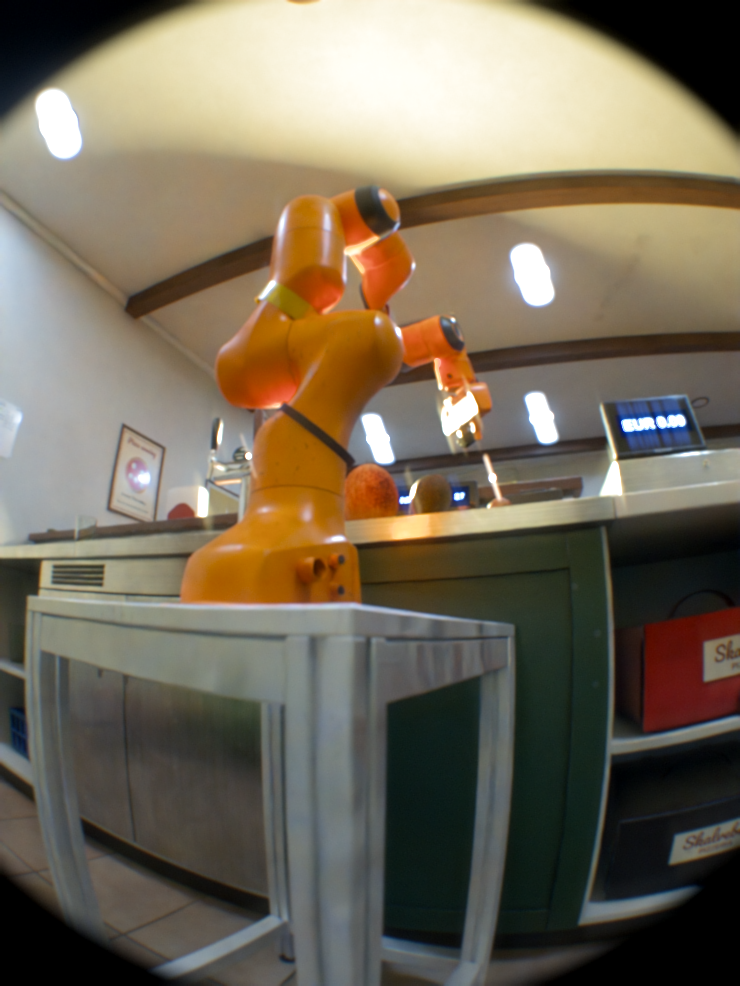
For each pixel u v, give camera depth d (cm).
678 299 266.9
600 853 73.3
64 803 33.6
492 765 52.7
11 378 199.9
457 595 75.3
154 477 315.0
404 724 71.6
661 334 309.4
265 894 68.7
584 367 372.1
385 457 579.8
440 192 212.7
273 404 60.9
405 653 27.6
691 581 107.7
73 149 156.9
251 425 449.2
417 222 223.3
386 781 69.3
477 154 186.0
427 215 217.9
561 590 69.5
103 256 242.8
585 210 210.8
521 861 56.5
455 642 36.6
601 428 484.3
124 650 30.0
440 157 190.5
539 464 583.9
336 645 22.2
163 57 118.8
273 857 61.2
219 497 388.9
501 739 52.7
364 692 22.2
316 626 23.0
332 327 53.9
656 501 64.5
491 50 122.8
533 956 48.4
